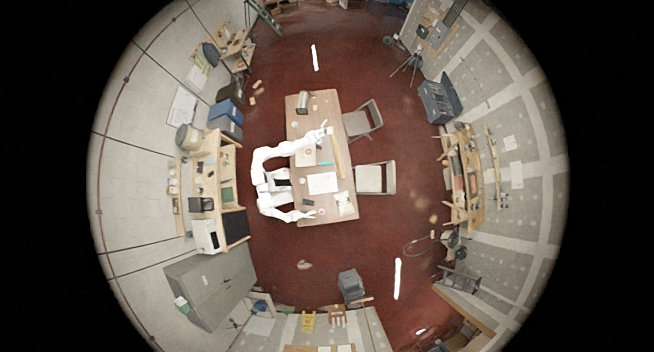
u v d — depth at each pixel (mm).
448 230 2426
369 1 3389
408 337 2287
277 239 2574
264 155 1354
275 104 2776
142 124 632
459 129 1833
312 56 2895
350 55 2902
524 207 739
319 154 1941
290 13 3180
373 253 2556
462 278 1931
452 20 858
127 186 466
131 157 524
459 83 1817
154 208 895
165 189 1144
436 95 2628
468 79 1515
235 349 964
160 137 1017
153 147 904
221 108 2071
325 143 1952
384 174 2669
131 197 520
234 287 1669
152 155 898
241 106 2751
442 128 2760
